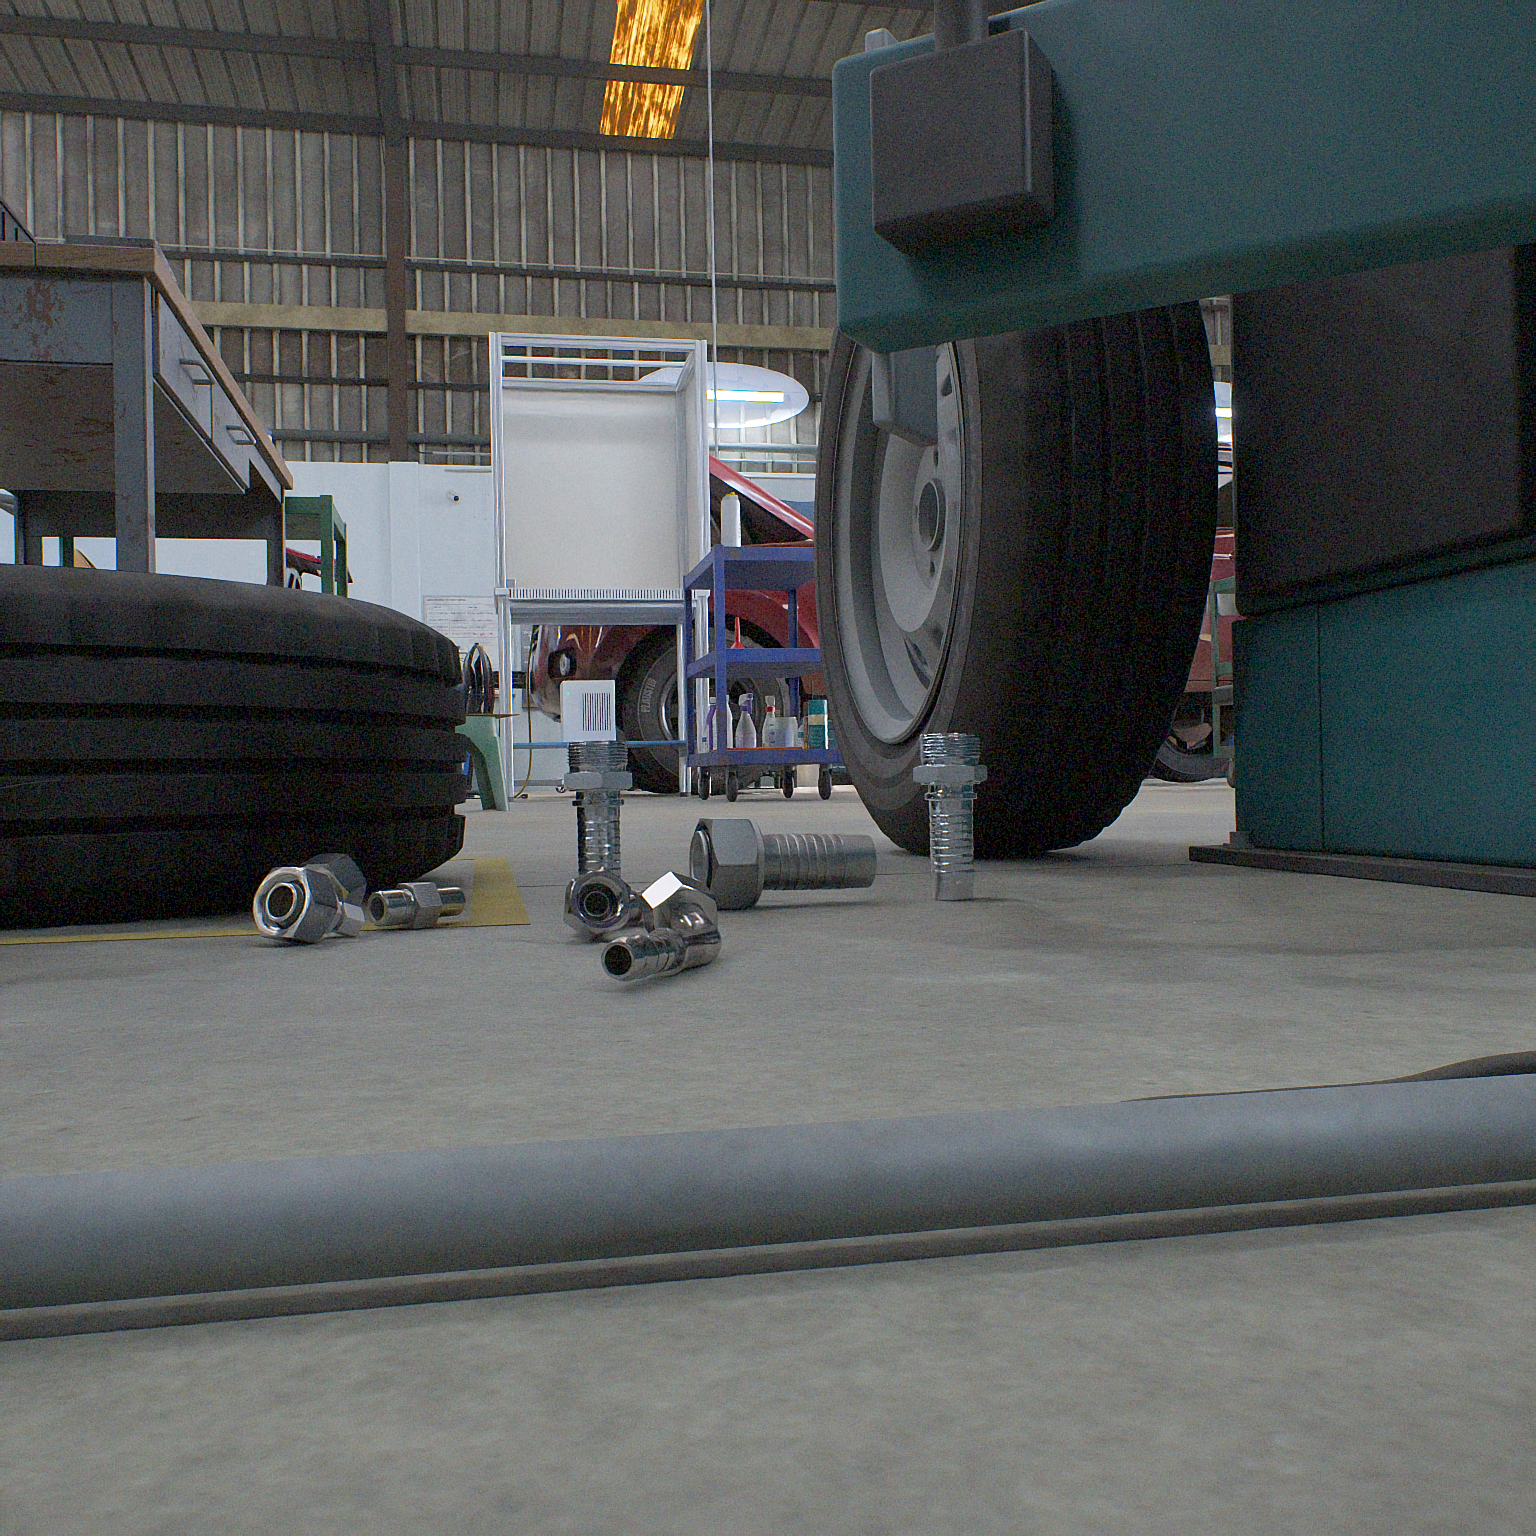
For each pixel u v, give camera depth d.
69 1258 0.188
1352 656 0.988
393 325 13.036
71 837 0.751
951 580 1.227
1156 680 1.088
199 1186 0.195
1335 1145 0.225
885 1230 0.212
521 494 6.382
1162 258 0.585
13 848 0.744
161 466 2.759
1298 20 0.559
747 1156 0.208
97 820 0.765
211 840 0.797
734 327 13.689
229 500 3.611
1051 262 0.606
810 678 6.742
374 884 0.940
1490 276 0.809
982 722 1.100
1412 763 0.927
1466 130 0.532
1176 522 1.044
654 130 13.561
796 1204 0.207
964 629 1.089
